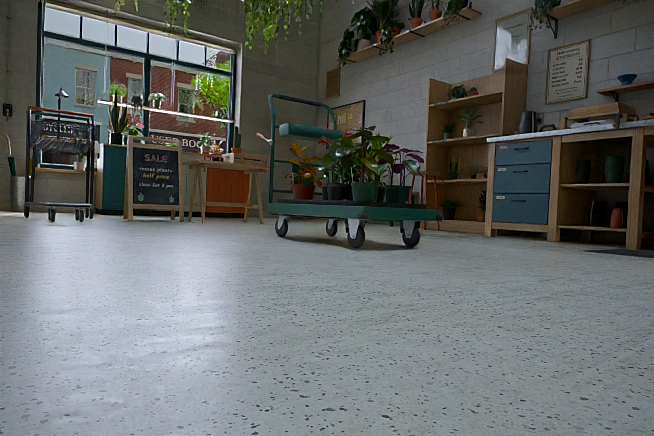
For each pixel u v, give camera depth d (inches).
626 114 128.18
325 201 98.71
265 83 281.42
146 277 47.59
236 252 75.49
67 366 21.78
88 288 40.58
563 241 152.65
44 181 216.75
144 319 30.90
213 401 18.63
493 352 26.83
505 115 174.29
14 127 208.94
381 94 252.36
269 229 149.95
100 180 217.61
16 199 202.45
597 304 43.20
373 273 57.65
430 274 58.94
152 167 173.84
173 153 178.97
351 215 89.30
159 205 171.87
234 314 33.35
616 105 132.27
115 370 21.53
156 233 110.66
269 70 282.57
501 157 160.54
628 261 89.27
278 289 43.97
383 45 241.95
